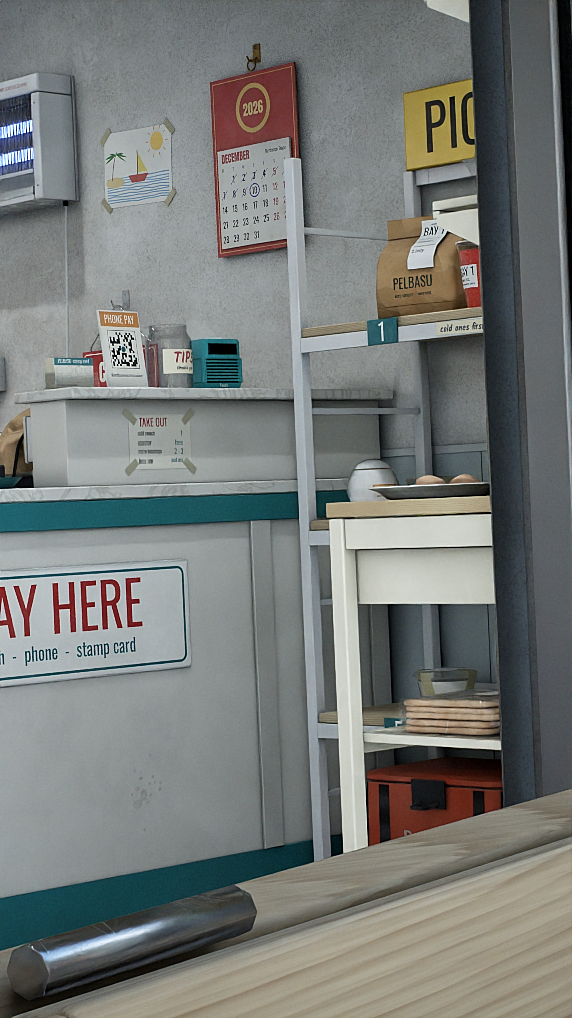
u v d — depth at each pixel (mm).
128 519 4093
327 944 332
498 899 375
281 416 4385
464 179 4425
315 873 389
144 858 4109
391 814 4184
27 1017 291
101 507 4050
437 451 4489
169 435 4181
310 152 4723
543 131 2476
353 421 4526
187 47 4983
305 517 4241
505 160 2732
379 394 4530
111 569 4068
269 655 4333
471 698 2909
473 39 2698
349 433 4517
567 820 453
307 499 4238
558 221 2466
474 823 438
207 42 4937
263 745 4315
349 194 4647
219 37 4909
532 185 2489
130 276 5144
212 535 4249
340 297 4674
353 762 2967
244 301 4879
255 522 4317
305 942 328
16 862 3906
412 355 4482
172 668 4164
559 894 392
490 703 2859
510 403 2725
